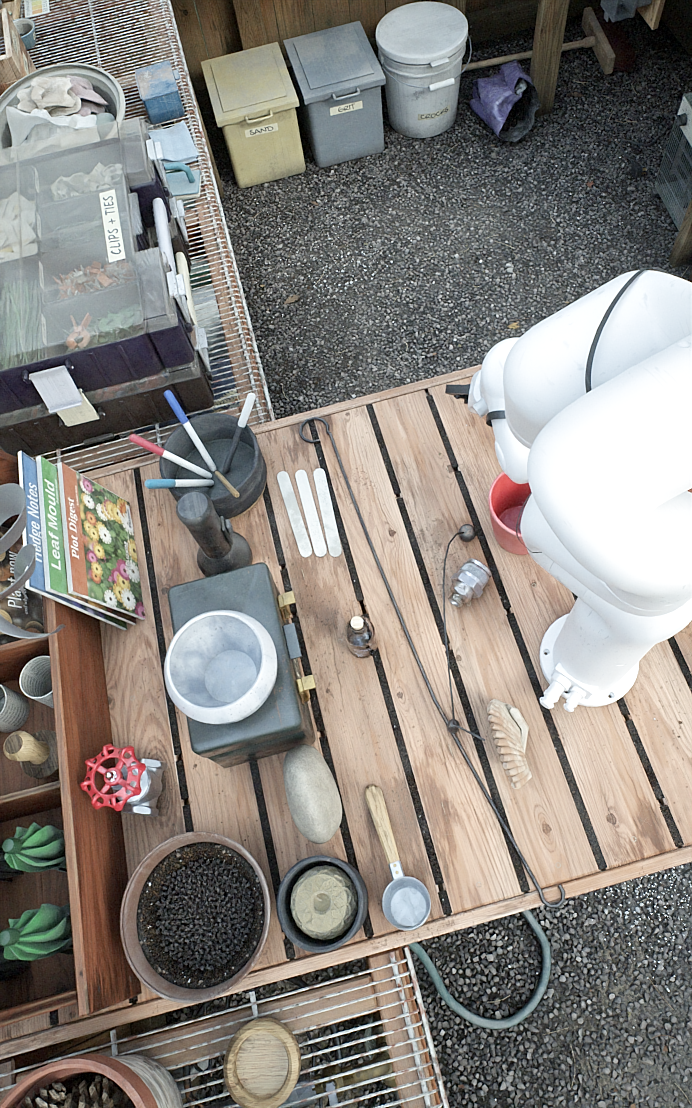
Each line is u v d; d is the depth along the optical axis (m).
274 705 0.843
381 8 2.641
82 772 0.855
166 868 0.842
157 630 1.041
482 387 0.827
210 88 2.402
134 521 1.120
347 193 2.527
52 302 1.073
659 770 0.897
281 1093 0.778
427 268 2.350
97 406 1.124
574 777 0.904
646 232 2.325
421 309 2.271
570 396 0.526
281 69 2.408
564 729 0.929
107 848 0.865
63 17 1.737
